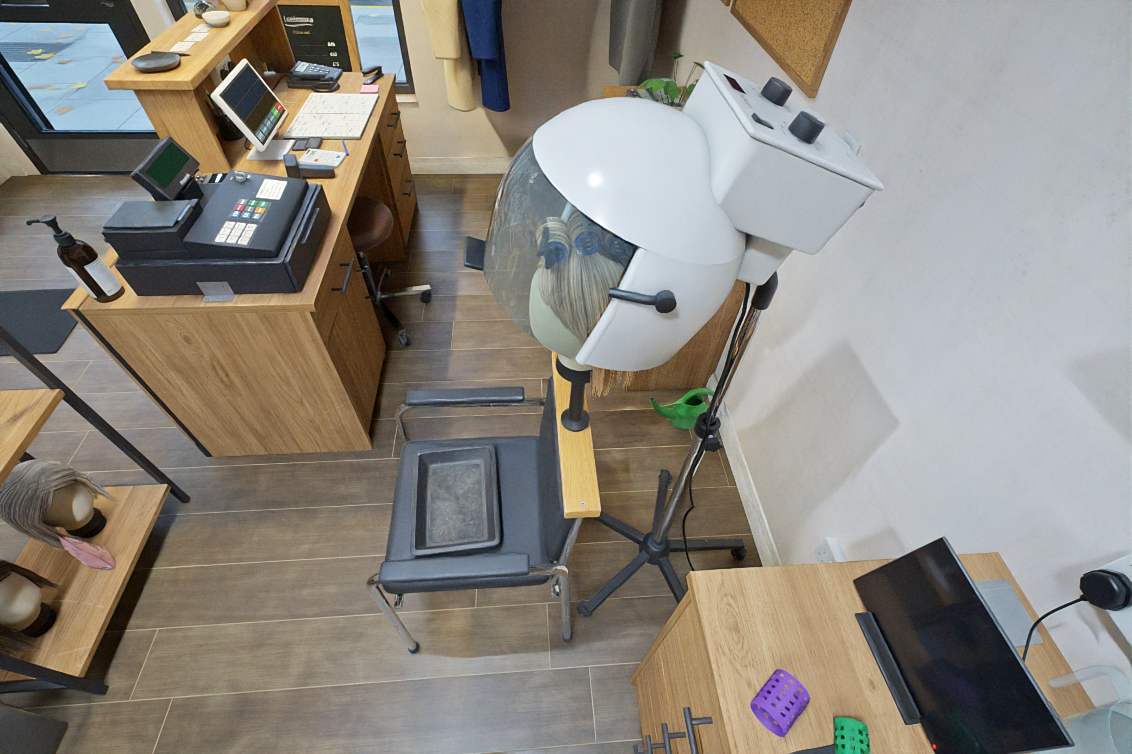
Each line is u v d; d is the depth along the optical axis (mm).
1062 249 775
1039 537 825
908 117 1071
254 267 1397
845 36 1266
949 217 977
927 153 1025
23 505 1399
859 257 1241
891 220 1130
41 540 1508
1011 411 866
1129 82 684
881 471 1190
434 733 1444
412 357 2350
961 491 971
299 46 2808
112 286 1411
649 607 1681
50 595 1512
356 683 1516
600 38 2889
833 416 1368
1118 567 687
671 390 2276
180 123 1744
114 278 1416
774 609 824
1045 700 599
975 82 912
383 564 1095
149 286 1419
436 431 2095
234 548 1760
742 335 947
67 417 2079
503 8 2749
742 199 619
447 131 3217
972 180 925
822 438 1423
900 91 1091
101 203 3055
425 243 2909
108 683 1495
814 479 1470
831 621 815
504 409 2178
